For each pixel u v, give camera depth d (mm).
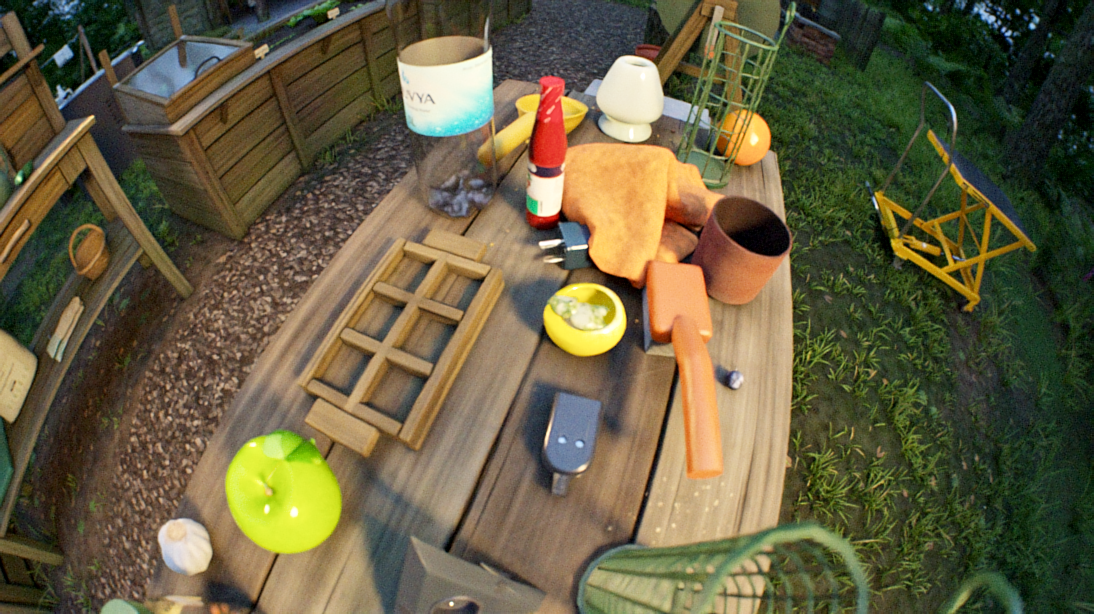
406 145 1751
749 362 341
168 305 1190
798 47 3448
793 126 2173
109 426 868
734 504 269
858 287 1351
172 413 953
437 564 183
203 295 1226
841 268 1447
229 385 1040
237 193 1305
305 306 354
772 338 356
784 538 91
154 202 1568
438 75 281
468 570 195
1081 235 1264
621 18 3219
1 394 406
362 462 277
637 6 3632
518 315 359
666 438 300
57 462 702
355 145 1757
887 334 1264
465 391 316
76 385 916
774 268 323
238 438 275
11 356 466
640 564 163
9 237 359
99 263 834
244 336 1142
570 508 268
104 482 746
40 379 593
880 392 1107
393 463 279
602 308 312
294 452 205
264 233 1411
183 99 906
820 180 1787
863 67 3368
